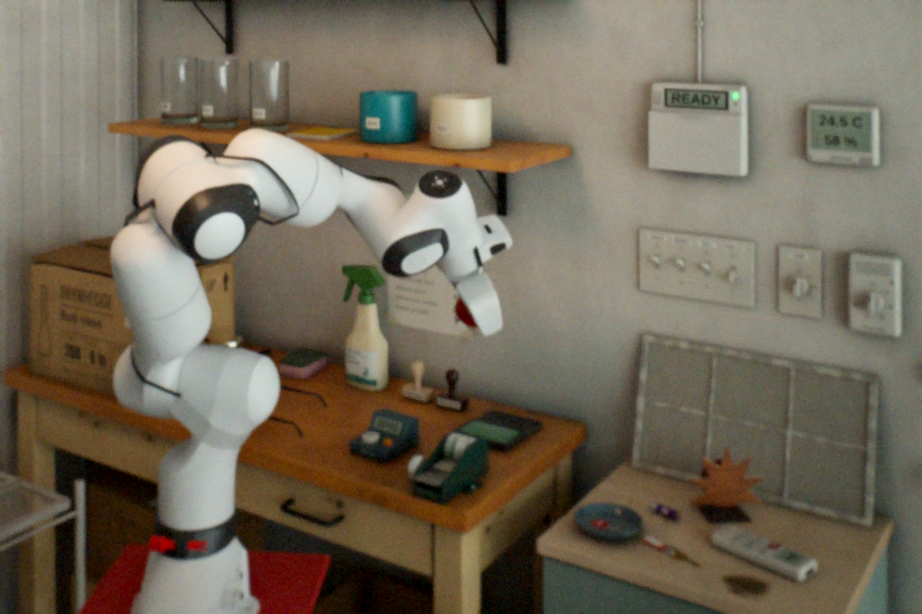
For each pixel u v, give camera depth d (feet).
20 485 7.029
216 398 5.067
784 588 5.050
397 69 7.541
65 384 7.394
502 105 7.070
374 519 5.941
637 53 6.543
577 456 6.773
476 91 7.181
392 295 7.564
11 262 8.031
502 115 7.070
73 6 8.525
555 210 6.855
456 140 6.514
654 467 6.280
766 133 6.109
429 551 5.737
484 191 7.148
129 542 7.398
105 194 8.782
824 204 5.933
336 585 7.856
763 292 6.121
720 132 6.138
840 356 5.888
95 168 8.675
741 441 6.063
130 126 7.888
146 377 5.068
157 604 4.927
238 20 8.387
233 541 5.268
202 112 7.720
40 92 8.269
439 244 5.556
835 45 5.899
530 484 6.288
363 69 7.707
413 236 5.507
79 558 6.833
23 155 8.142
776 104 6.078
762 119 6.122
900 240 5.716
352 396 7.152
